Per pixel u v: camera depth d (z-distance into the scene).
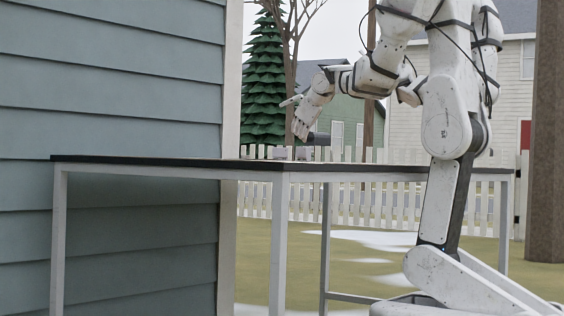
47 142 2.655
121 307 2.946
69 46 2.718
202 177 2.249
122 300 2.952
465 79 2.602
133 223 2.981
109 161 2.447
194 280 3.250
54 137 2.680
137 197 2.986
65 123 2.720
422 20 2.460
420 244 2.646
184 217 3.205
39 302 2.642
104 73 2.856
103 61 2.836
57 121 2.694
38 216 2.643
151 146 3.041
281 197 2.094
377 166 2.461
